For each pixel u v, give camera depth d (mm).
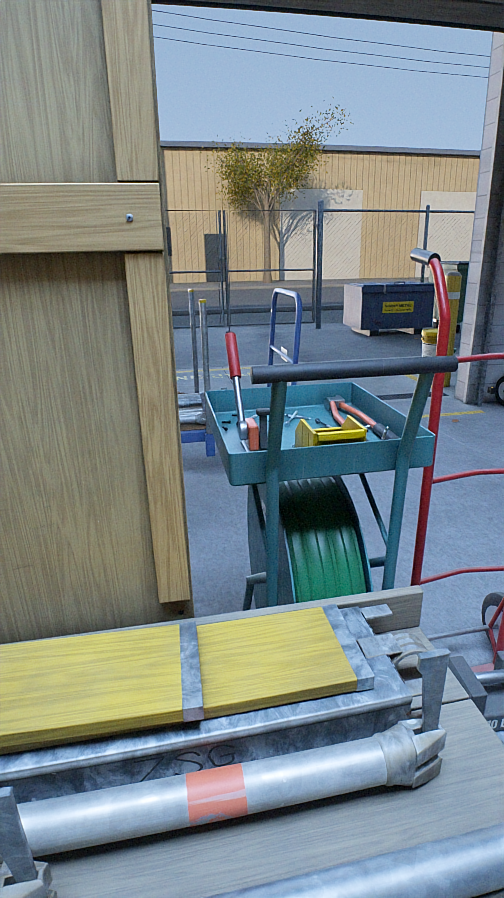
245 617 748
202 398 2790
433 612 1777
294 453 914
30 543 676
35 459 639
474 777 579
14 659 617
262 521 1047
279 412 810
